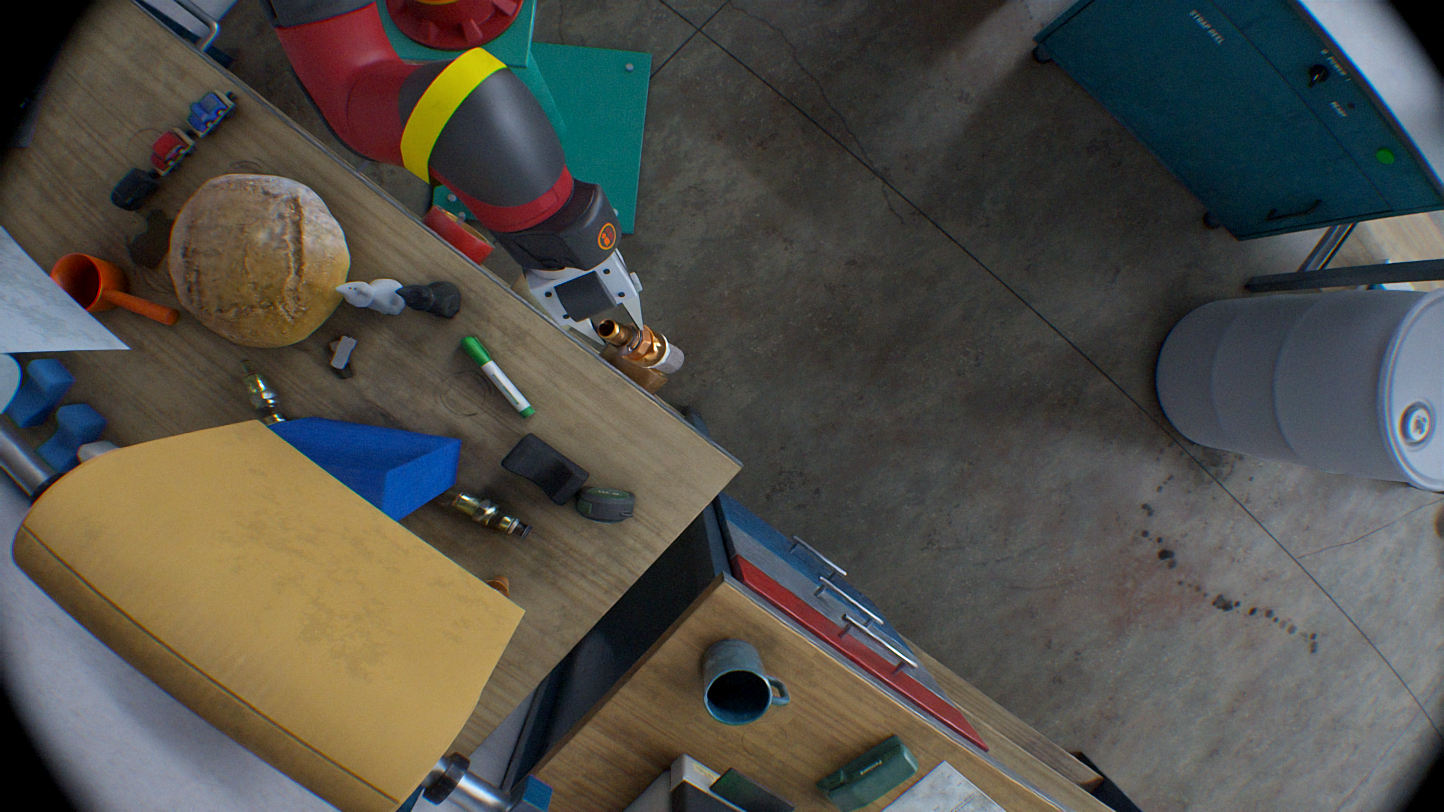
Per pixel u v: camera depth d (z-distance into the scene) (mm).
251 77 1579
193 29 1500
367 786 383
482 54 439
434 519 893
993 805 982
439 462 802
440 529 895
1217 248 1883
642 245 1729
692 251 1743
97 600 354
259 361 846
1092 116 1801
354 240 841
